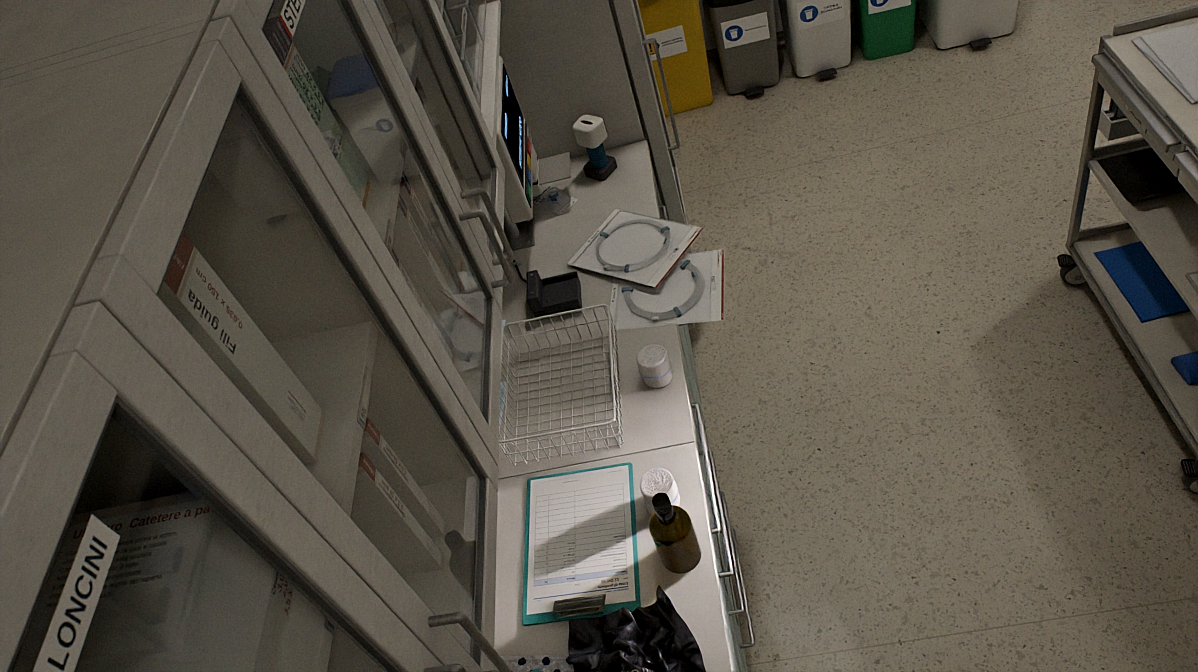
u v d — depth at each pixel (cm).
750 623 225.1
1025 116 356.1
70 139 70.0
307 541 72.5
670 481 173.3
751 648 245.9
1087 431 261.8
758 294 331.0
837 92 397.8
